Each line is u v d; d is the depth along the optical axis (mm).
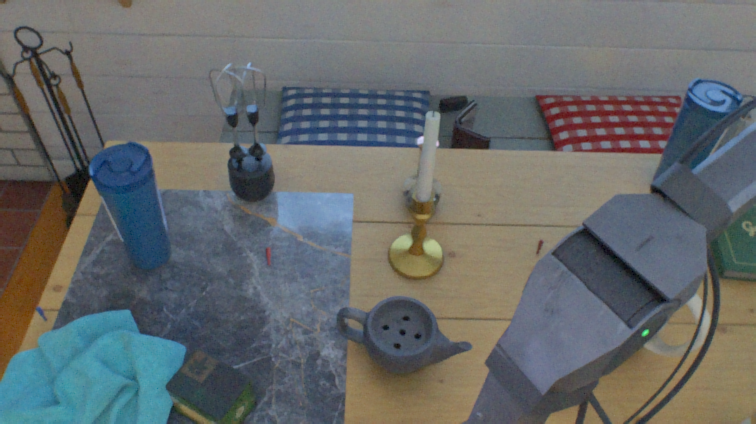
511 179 1132
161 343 846
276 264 995
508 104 1761
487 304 957
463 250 1024
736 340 927
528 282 476
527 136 1675
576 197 1107
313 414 836
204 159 1146
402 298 872
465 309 950
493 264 1007
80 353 818
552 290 463
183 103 1917
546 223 1066
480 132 1681
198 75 1841
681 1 1658
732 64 1798
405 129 1612
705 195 454
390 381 870
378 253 1016
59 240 1976
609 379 880
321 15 1696
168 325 918
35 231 1997
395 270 990
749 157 469
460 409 846
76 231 1029
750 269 985
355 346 904
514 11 1683
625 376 884
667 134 1620
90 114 1806
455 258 1013
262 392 854
